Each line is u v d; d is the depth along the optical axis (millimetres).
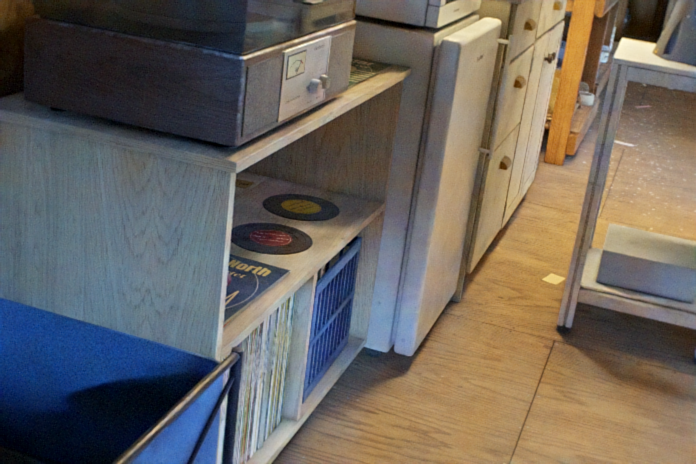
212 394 1383
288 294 1845
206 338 1568
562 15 3702
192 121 1481
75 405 1538
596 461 2242
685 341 2912
